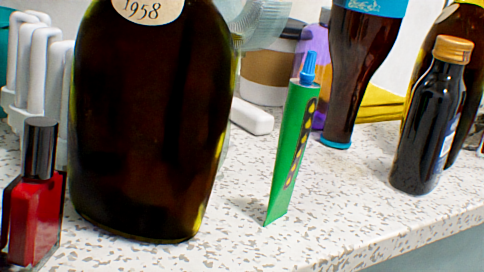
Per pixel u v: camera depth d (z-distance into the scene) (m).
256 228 0.433
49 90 0.424
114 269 0.356
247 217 0.447
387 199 0.523
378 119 0.737
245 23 0.447
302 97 0.406
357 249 0.436
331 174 0.554
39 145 0.318
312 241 0.430
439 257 0.565
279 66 0.693
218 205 0.457
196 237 0.407
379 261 0.465
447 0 0.667
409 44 1.113
